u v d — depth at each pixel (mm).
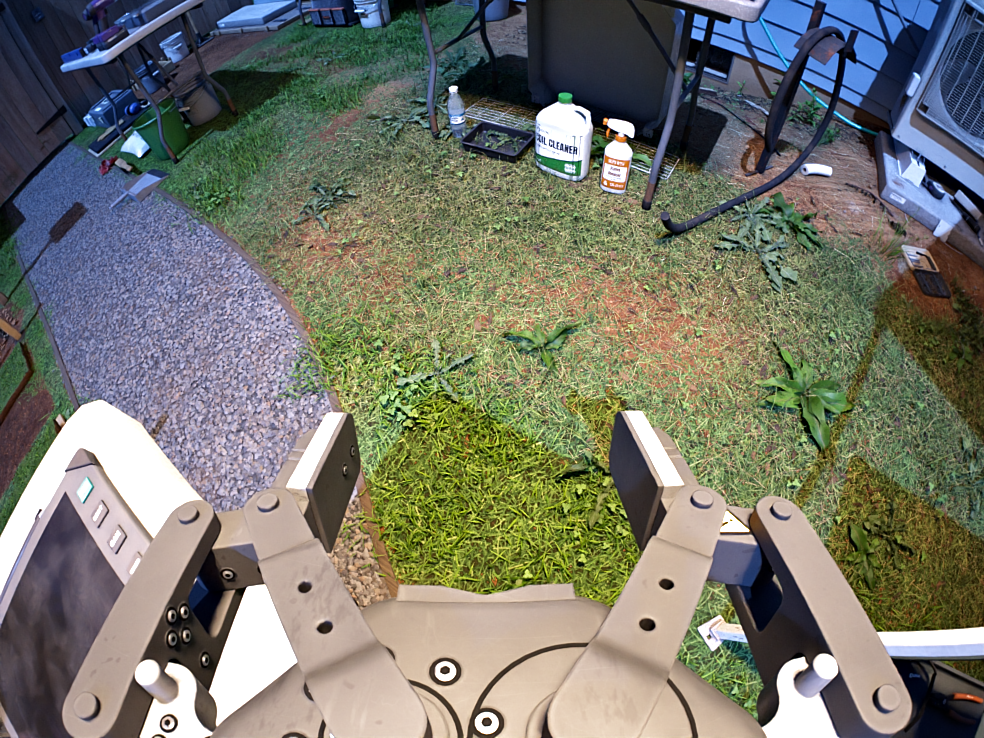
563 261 1257
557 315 1167
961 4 630
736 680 716
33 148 2178
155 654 54
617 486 127
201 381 1168
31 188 2221
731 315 1136
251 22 2823
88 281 1475
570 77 1588
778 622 69
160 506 236
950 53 867
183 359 1209
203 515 82
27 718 145
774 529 79
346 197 1475
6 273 1679
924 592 722
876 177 1429
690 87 1117
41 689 159
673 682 54
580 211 1350
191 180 1675
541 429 1029
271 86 2088
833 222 1284
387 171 1517
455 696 54
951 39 772
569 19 1360
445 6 2485
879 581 764
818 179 1410
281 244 1394
